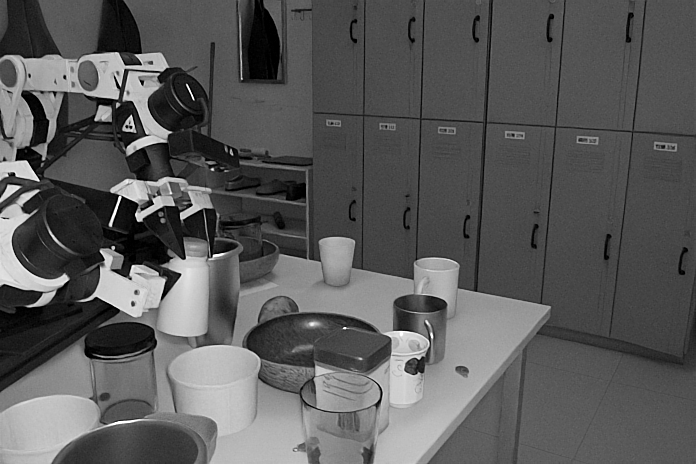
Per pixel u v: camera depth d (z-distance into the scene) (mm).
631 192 2559
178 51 4084
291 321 1017
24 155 912
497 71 2742
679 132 2425
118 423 516
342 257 1293
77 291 584
